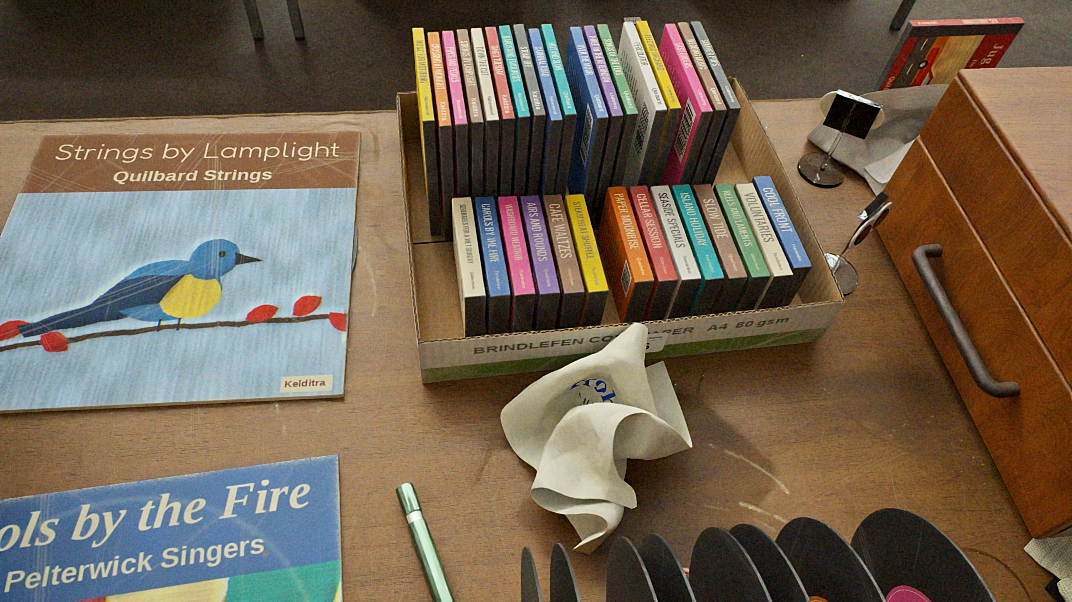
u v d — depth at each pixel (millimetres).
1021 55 2222
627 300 644
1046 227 546
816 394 652
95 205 709
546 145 645
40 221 694
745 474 604
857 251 753
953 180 641
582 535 563
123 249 682
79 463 570
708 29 2183
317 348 637
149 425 591
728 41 2156
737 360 667
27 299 644
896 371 672
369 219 731
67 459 571
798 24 2231
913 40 754
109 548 530
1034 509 574
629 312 651
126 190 723
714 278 624
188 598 515
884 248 758
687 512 582
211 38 1996
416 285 676
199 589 519
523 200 659
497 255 621
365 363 638
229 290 665
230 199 726
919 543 437
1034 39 2276
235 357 626
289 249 696
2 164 737
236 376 616
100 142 757
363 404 615
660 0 2251
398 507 568
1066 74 631
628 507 581
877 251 755
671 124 648
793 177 808
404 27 2084
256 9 1938
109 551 529
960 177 632
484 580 541
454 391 628
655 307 649
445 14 2133
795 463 613
